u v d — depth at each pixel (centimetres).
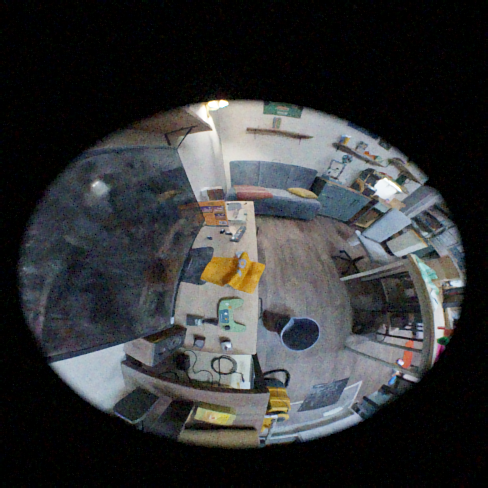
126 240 11.3
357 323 67.5
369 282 87.6
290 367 55.5
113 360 10.1
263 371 55.2
